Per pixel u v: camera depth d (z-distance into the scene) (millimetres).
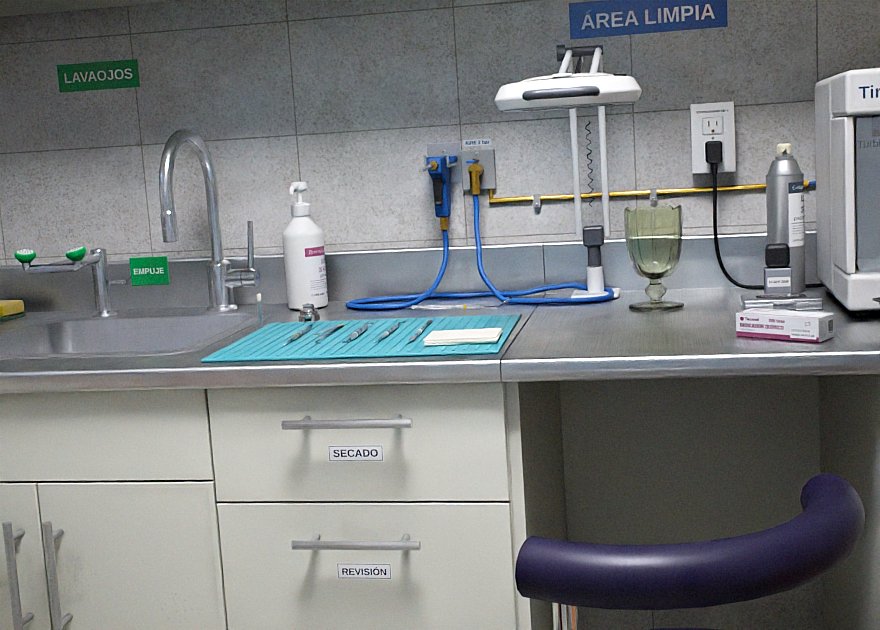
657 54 1926
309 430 1501
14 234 2196
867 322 1516
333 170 2060
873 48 1862
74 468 1573
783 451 1959
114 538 1577
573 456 2030
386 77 2018
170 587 1572
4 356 1667
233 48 2063
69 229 2174
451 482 1475
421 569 1500
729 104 1874
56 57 2128
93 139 2138
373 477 1494
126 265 2125
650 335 1519
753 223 1937
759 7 1886
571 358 1403
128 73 2106
